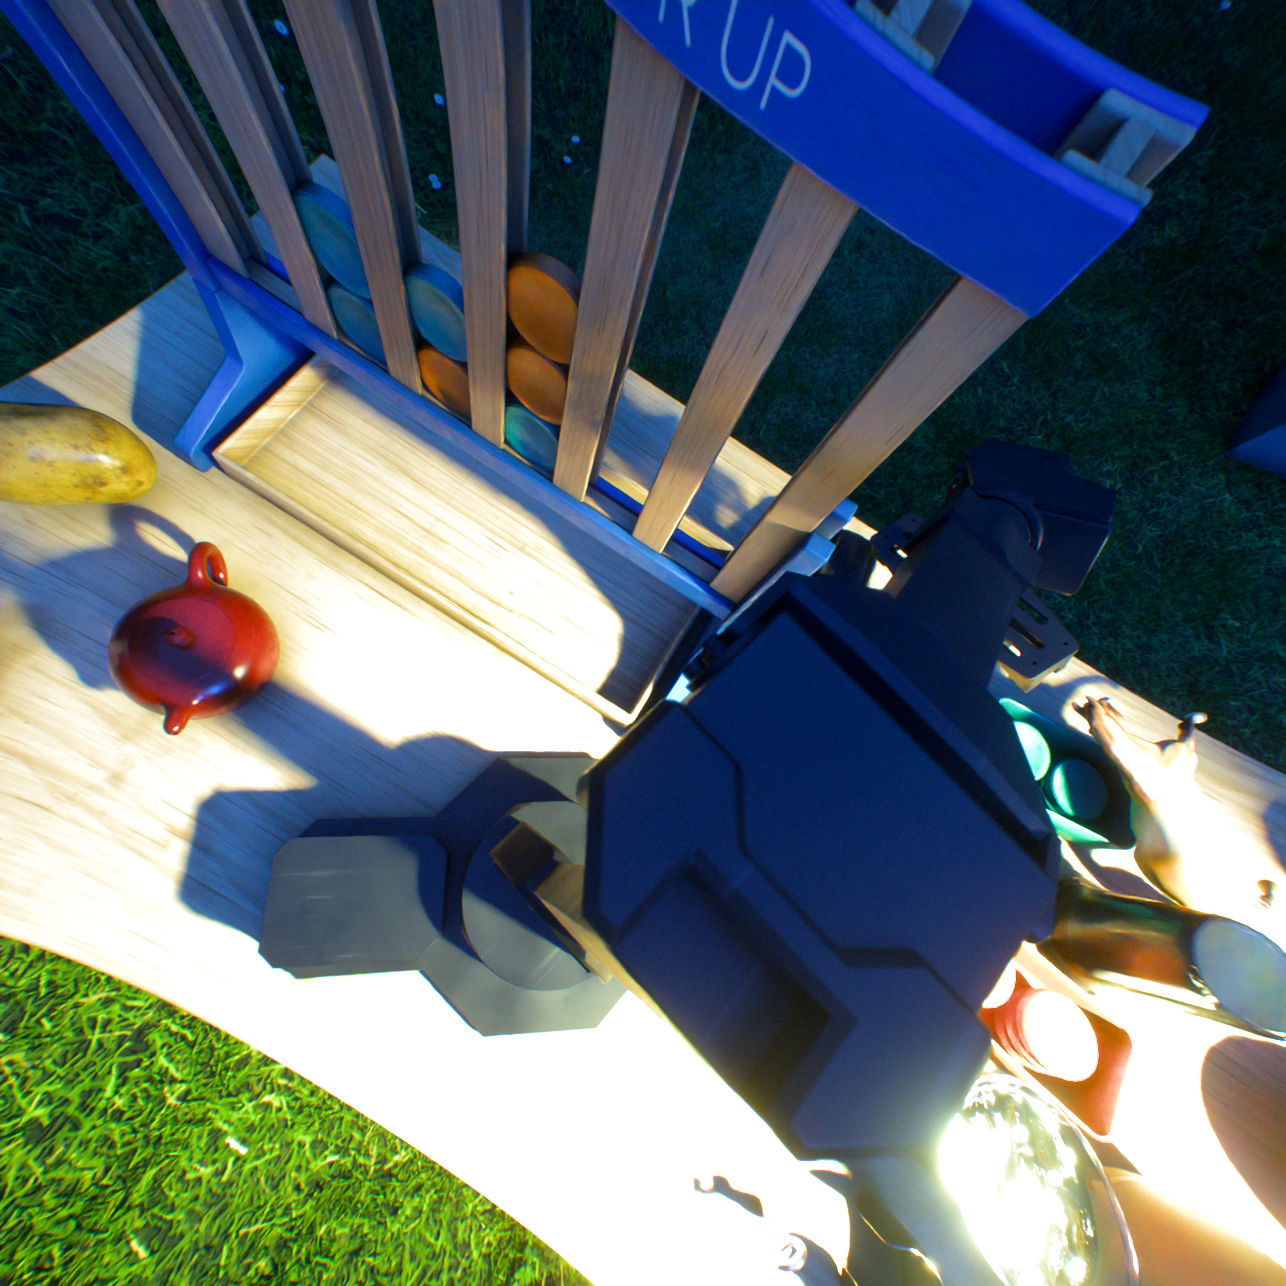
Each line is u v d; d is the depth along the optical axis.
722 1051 0.146
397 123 0.328
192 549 0.514
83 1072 0.957
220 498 0.586
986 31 0.207
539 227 1.481
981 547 0.281
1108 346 1.717
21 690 0.521
